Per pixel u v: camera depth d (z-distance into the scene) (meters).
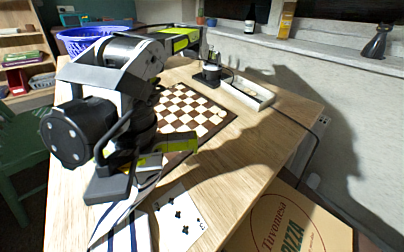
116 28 0.762
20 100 1.617
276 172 0.359
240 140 0.423
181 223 0.263
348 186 0.713
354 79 0.604
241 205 0.288
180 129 0.446
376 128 0.591
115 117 0.159
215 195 0.303
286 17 0.766
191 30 0.327
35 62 1.598
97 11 2.011
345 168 0.705
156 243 0.242
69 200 0.291
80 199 0.293
